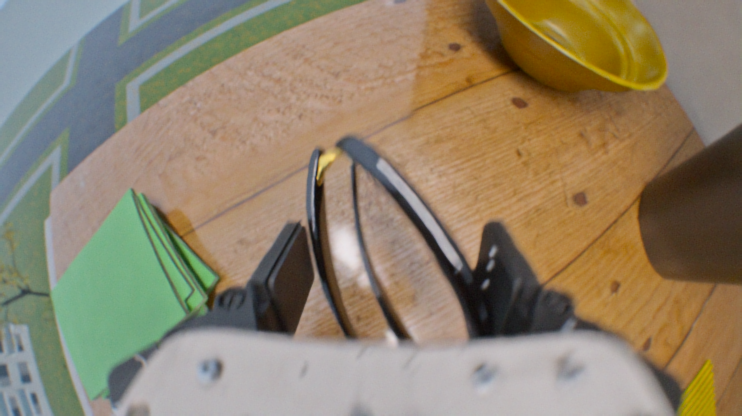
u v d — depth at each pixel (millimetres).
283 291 87
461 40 383
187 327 70
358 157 96
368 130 344
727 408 172
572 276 283
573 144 329
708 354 219
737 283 135
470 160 328
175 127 364
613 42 299
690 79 334
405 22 397
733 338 214
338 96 360
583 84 282
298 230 106
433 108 349
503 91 354
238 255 309
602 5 298
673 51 343
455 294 91
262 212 322
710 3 198
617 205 303
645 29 247
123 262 247
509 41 315
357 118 349
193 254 298
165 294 237
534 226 302
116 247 252
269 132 350
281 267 87
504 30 309
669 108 345
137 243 252
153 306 234
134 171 349
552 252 293
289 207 322
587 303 273
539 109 345
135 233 255
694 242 187
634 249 284
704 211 172
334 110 354
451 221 309
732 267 134
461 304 91
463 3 410
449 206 314
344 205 319
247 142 348
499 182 319
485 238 102
